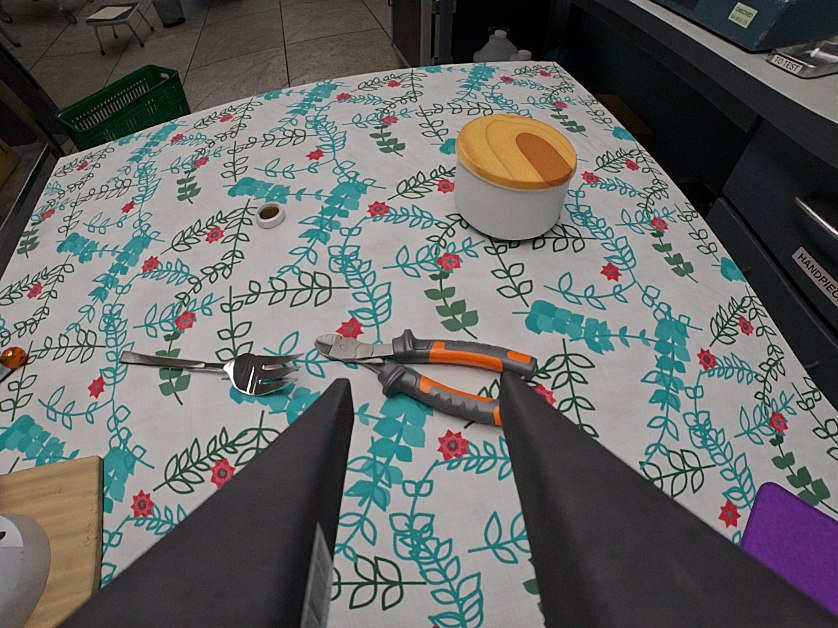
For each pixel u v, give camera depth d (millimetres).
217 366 376
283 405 370
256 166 546
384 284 440
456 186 457
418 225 484
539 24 1678
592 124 614
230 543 56
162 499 317
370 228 481
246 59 2333
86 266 458
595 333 411
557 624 56
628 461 342
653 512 59
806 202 428
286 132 589
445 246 467
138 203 517
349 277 444
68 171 576
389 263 454
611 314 423
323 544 70
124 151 594
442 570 298
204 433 352
